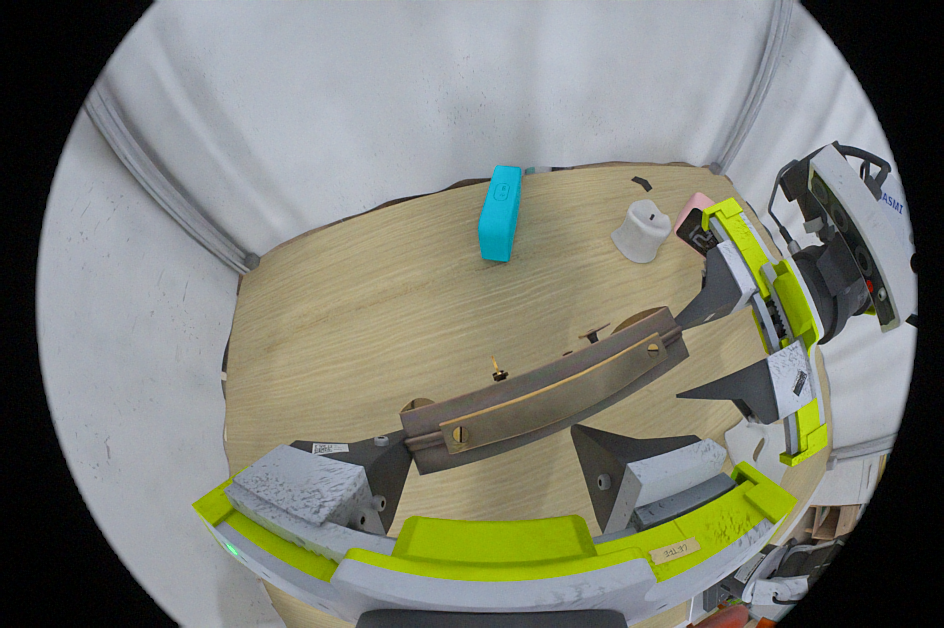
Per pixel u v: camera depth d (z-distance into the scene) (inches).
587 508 8.24
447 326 12.78
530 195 16.24
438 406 4.09
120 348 3.73
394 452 3.44
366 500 2.34
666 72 9.34
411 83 9.79
